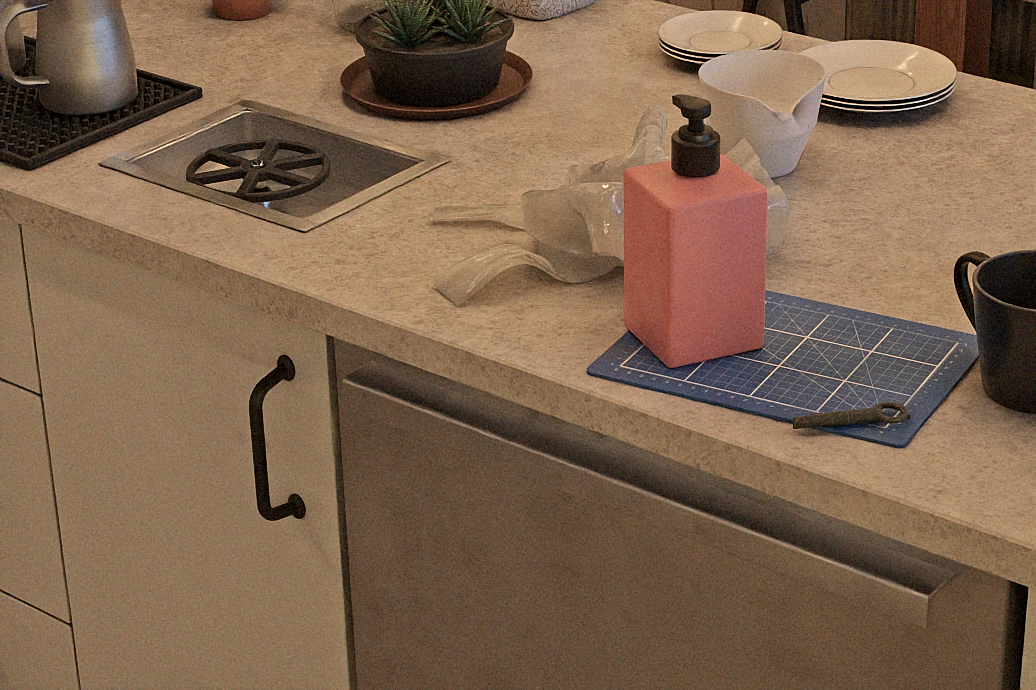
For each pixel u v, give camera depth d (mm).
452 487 1872
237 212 1992
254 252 1922
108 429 2131
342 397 1914
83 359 2115
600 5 2419
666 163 1724
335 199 2112
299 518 2003
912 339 1757
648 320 1736
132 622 2222
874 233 1926
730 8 4685
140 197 2024
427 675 1979
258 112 2185
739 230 1694
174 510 2114
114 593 2223
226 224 1971
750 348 1741
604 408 1700
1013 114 2140
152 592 2183
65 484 2206
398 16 2175
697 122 1684
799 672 1713
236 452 2027
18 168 2086
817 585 1624
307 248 1926
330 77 2260
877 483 1583
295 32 2371
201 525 2097
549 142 2108
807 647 1699
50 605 2300
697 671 1778
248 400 1990
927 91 2125
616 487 1710
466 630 1926
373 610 1991
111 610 2237
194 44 2348
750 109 1978
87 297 2077
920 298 1821
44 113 2187
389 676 2011
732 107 1984
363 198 2004
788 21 3882
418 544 1923
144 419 2091
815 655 1697
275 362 1950
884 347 1747
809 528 1643
